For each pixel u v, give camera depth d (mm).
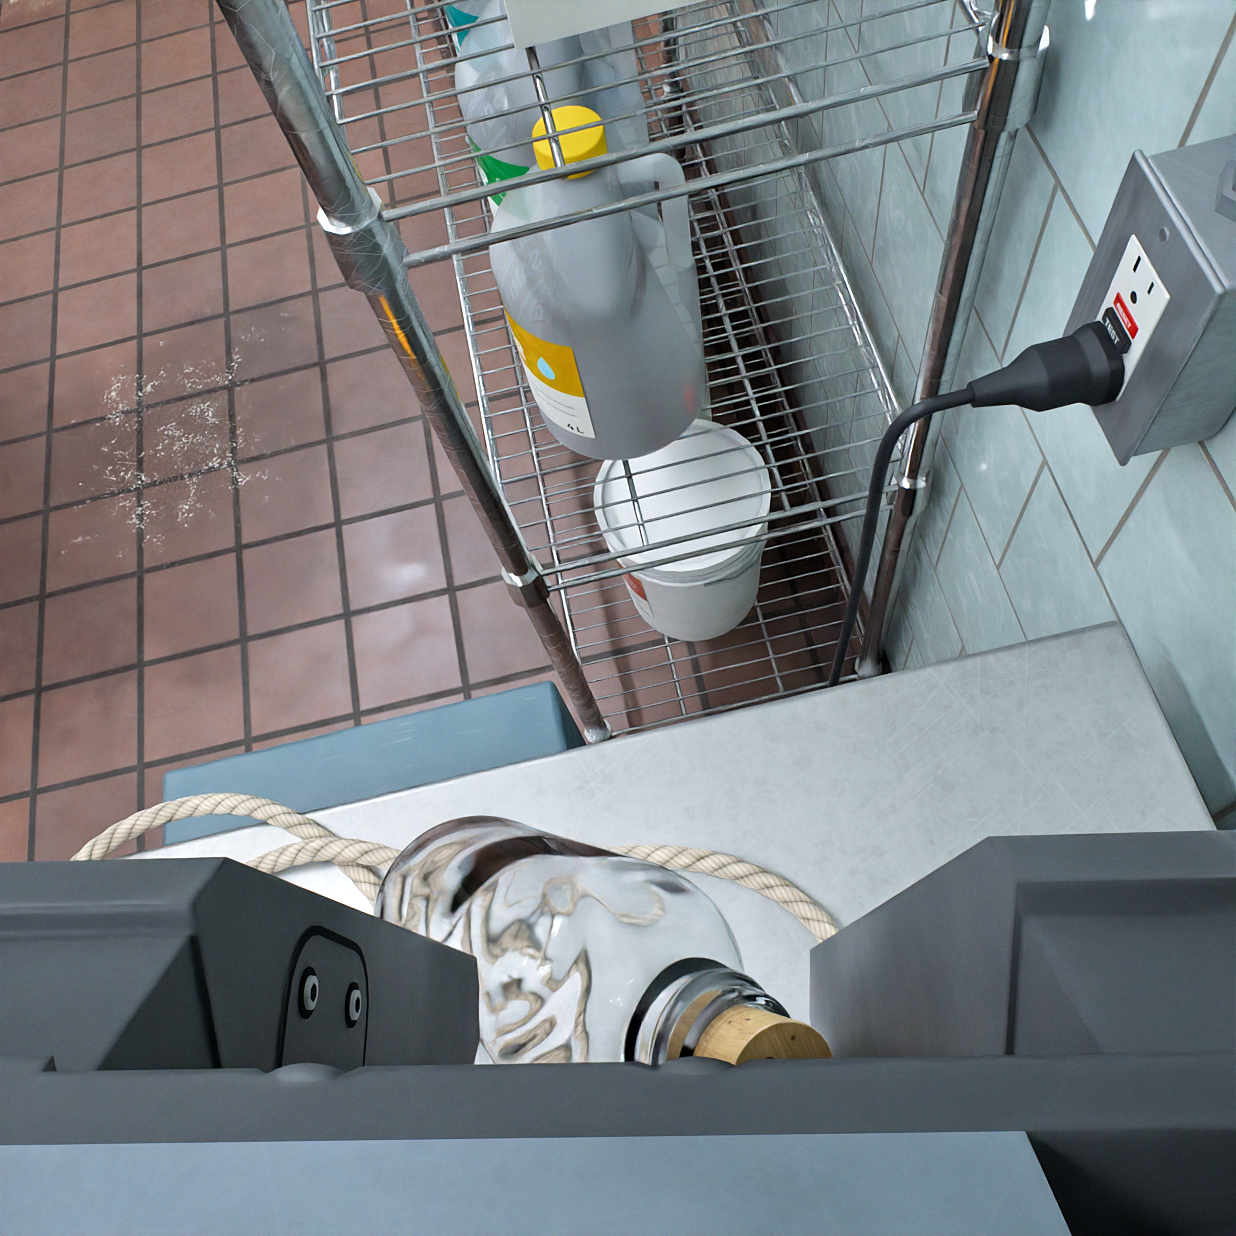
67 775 1525
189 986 60
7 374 1874
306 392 1763
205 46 2188
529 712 611
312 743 621
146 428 1778
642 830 480
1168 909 58
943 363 718
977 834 460
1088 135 514
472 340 994
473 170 1929
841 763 481
